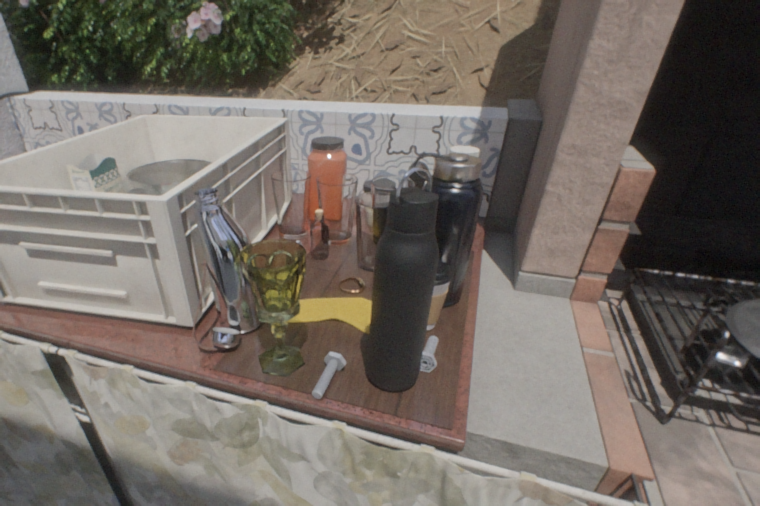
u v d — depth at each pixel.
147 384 0.602
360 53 1.391
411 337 0.507
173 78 1.548
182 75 1.572
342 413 0.545
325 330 0.682
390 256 0.456
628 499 0.521
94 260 0.667
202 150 1.120
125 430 0.721
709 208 1.035
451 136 0.991
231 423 0.584
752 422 0.680
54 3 1.567
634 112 0.640
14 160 0.757
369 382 0.582
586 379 0.638
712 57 0.892
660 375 0.815
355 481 0.564
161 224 0.584
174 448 0.693
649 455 0.669
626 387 0.792
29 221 0.653
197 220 0.581
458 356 0.624
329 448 0.559
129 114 1.258
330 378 0.572
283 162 1.051
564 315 0.777
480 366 0.667
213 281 0.627
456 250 0.665
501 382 0.636
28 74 1.571
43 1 1.610
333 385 0.578
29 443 0.938
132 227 0.614
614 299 1.037
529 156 0.968
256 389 0.580
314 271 0.845
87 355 0.729
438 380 0.583
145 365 0.641
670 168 1.018
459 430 0.513
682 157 0.999
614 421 0.573
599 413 0.585
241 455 0.633
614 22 0.594
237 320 0.656
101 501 0.954
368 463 0.527
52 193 0.597
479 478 0.470
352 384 0.579
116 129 1.001
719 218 1.042
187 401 0.614
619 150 0.672
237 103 1.183
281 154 1.041
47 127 1.391
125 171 1.050
